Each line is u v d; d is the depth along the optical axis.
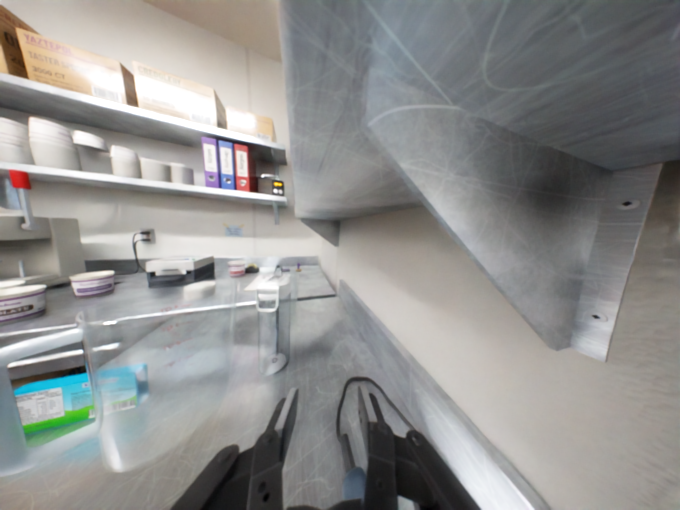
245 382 0.346
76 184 0.918
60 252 0.810
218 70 1.076
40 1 0.842
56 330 0.517
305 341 0.472
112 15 0.913
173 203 1.083
